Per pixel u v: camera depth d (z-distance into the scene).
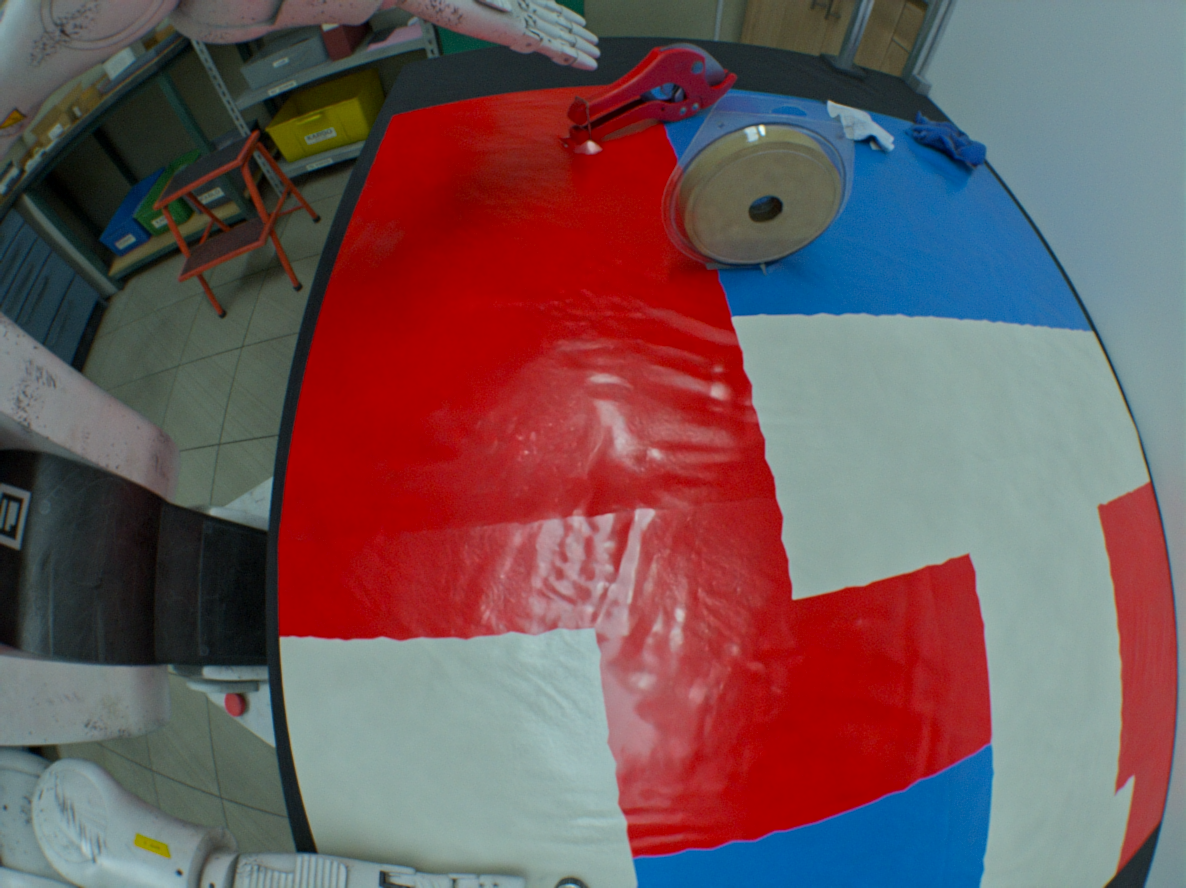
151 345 1.178
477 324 0.307
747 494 0.264
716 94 0.388
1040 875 0.149
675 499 0.263
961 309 0.325
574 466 0.272
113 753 0.678
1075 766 0.183
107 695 0.124
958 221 0.371
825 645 0.236
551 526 0.257
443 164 0.376
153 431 0.198
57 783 0.071
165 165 1.267
